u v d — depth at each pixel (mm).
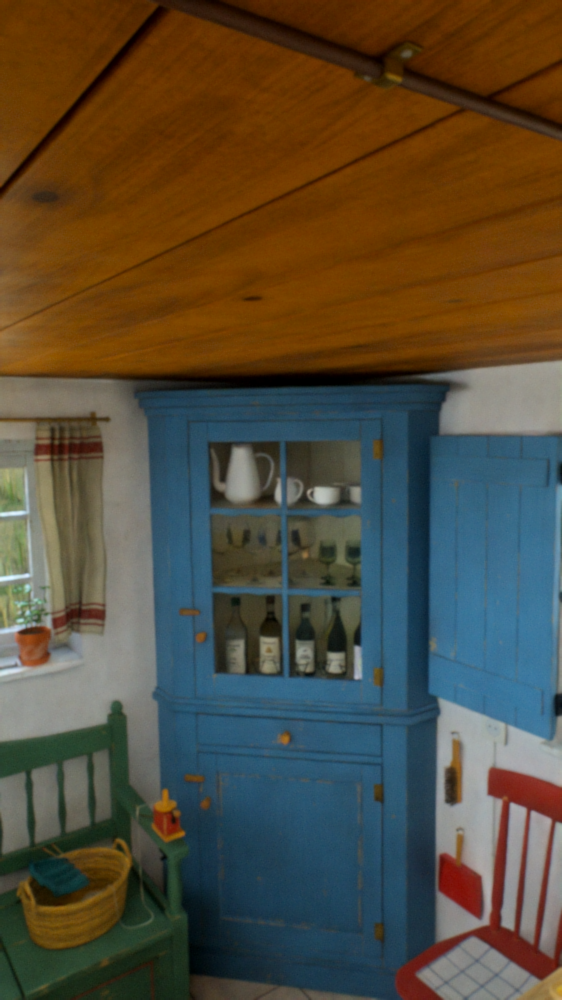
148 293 809
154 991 2037
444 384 2160
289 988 2368
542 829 1992
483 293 844
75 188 452
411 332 1196
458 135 377
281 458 2192
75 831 2307
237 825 2356
